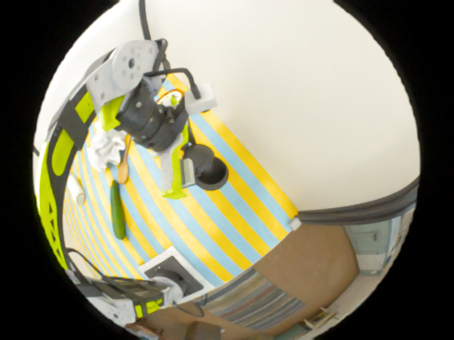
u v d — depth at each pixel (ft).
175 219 1.359
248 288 3.370
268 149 1.239
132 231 1.279
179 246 1.283
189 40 0.943
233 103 1.207
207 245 1.305
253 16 0.404
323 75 0.422
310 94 0.558
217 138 1.605
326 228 3.976
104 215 1.283
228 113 1.409
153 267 1.098
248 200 1.444
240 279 3.477
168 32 1.031
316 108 0.583
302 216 1.230
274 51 0.530
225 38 0.678
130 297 0.270
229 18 0.502
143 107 0.488
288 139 0.932
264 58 0.615
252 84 0.853
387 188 0.325
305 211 1.269
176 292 0.836
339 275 3.270
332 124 0.552
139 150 1.532
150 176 1.460
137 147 1.541
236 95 1.087
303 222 1.256
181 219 1.363
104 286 0.207
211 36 0.739
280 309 2.963
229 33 0.619
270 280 3.478
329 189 0.829
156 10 0.681
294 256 3.723
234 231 1.356
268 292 3.306
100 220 1.255
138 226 1.303
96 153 1.316
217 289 3.337
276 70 0.621
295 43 0.403
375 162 0.387
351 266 3.322
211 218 1.382
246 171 1.522
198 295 1.075
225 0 0.358
